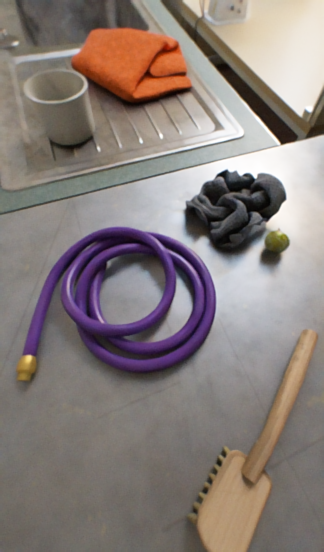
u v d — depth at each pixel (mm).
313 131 884
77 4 1000
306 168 511
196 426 303
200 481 280
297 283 393
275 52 1085
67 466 284
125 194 472
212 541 230
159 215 450
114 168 503
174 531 261
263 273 400
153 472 283
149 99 611
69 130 504
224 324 361
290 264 408
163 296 360
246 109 601
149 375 329
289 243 395
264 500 244
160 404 314
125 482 278
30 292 379
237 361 338
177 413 309
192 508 269
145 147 530
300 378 293
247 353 343
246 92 2249
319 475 284
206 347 346
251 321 364
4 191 471
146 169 503
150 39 635
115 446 293
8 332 351
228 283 391
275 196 400
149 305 373
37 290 381
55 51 704
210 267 403
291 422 307
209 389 322
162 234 413
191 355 341
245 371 333
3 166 495
